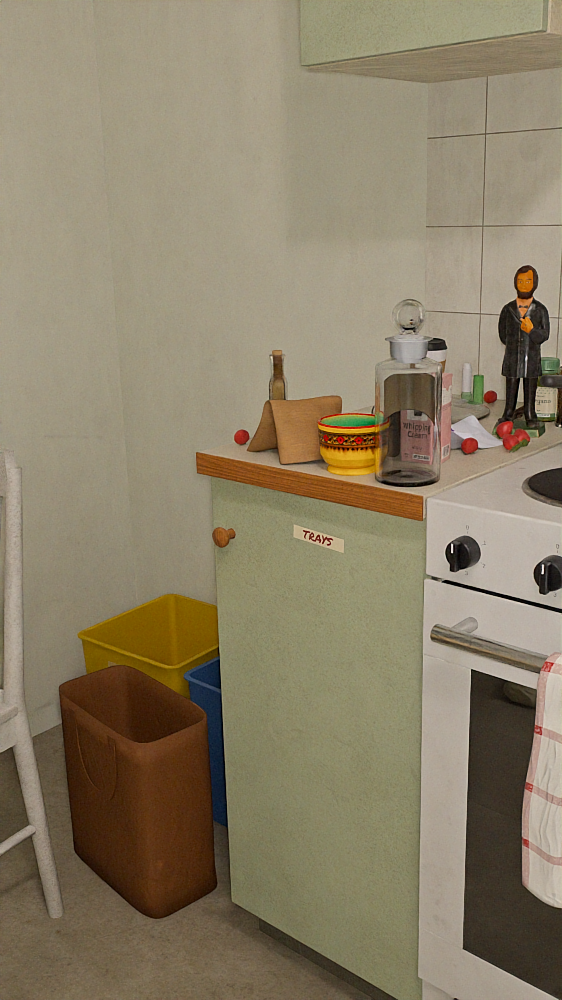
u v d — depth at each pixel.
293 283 2.047
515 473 1.300
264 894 1.643
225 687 1.585
